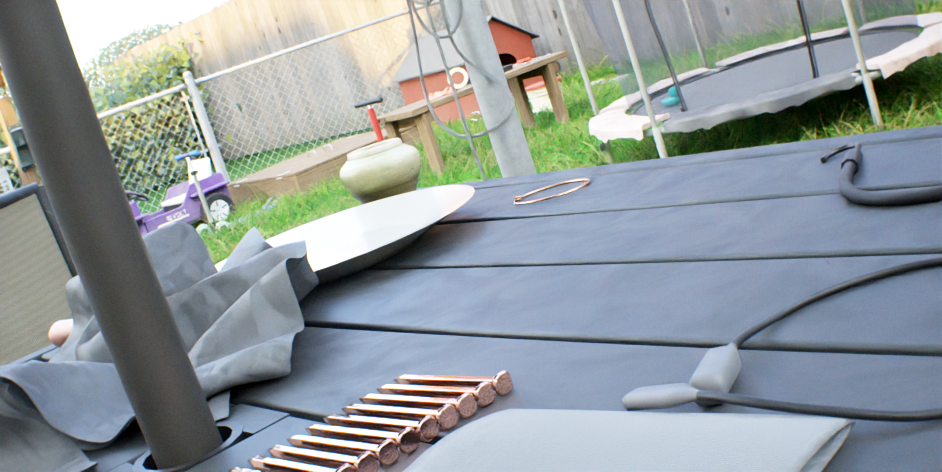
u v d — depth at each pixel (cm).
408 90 907.4
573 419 42.5
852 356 42.2
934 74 445.2
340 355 67.0
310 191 711.5
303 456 50.4
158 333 56.0
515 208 94.0
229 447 56.8
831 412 36.3
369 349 66.2
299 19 1166.8
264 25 1225.2
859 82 365.6
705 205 73.5
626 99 482.8
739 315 51.1
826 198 65.3
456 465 41.6
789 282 53.1
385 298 77.6
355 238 101.6
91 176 54.3
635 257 67.0
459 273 77.7
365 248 95.1
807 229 60.5
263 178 769.3
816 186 68.7
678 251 65.0
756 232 63.4
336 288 86.1
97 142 54.8
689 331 51.3
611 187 89.5
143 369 55.7
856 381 39.9
